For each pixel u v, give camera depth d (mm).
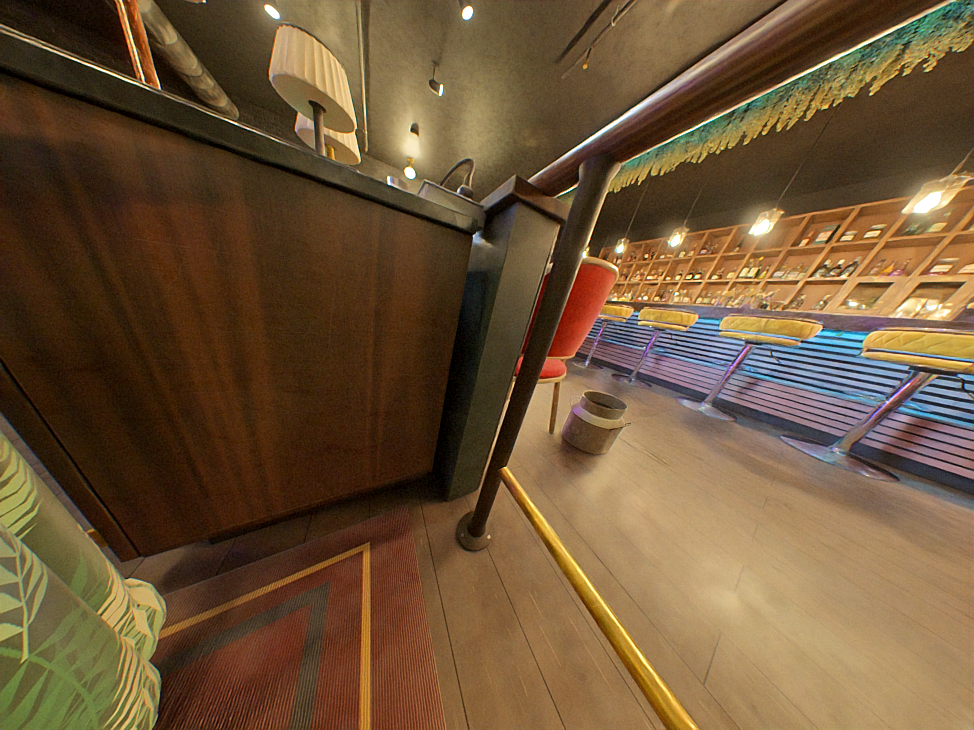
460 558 450
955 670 396
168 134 192
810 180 2672
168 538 335
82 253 197
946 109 1746
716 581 481
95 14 2030
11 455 124
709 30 1506
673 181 3066
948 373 928
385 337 364
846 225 2464
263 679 282
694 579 479
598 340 2405
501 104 2301
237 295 257
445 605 378
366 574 400
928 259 2096
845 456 1129
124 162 188
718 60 145
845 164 2378
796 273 2813
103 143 180
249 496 369
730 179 2860
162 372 254
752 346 1421
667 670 344
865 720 326
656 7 1438
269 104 2802
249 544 420
